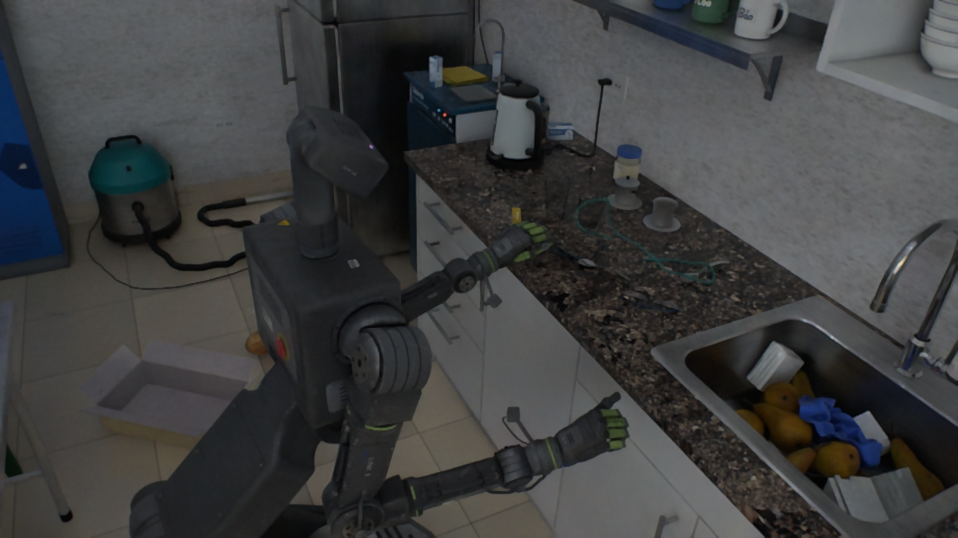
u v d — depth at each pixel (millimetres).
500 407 2079
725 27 1592
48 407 2445
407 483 1236
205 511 1233
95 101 3284
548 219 1901
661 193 2058
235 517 1198
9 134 2793
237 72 3504
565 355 1657
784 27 1587
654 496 1444
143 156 3170
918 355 1374
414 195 2934
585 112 2366
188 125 3525
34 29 3038
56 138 3288
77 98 3245
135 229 3248
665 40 1950
